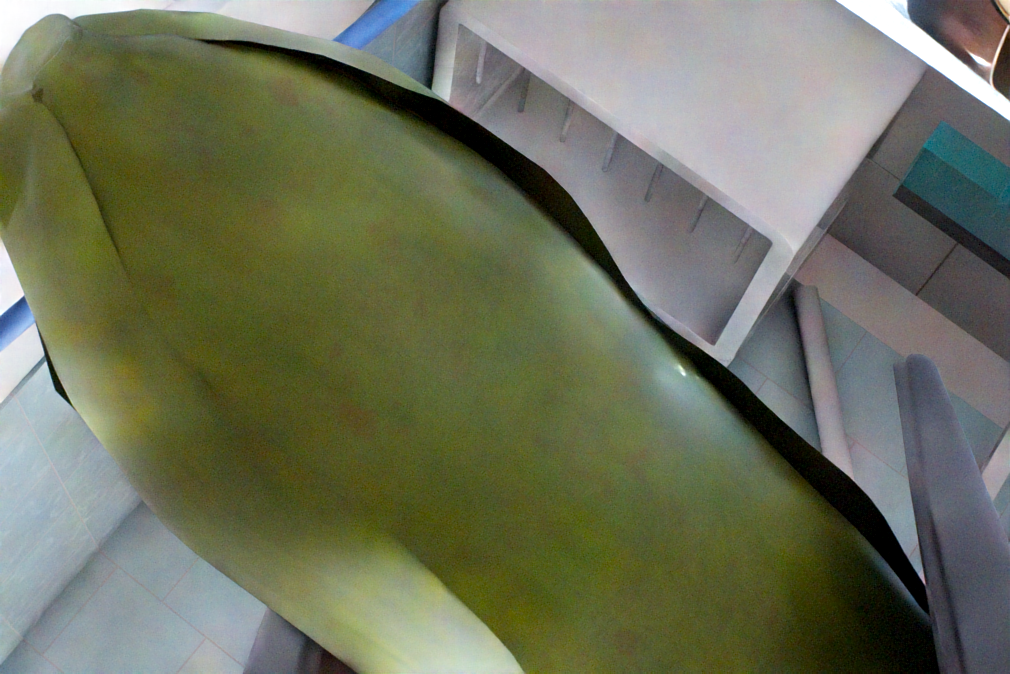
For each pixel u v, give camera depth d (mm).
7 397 1626
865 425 2354
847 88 1962
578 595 107
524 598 106
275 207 94
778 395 2359
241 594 2191
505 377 100
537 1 1965
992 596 112
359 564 102
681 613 112
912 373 127
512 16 1954
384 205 97
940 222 2250
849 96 1959
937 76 2024
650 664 113
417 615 106
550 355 103
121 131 93
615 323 108
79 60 95
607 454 105
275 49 104
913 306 2435
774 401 2355
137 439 100
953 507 118
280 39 100
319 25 1731
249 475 98
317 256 94
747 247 2274
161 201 93
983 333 2401
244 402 95
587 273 107
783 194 1901
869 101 1959
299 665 124
